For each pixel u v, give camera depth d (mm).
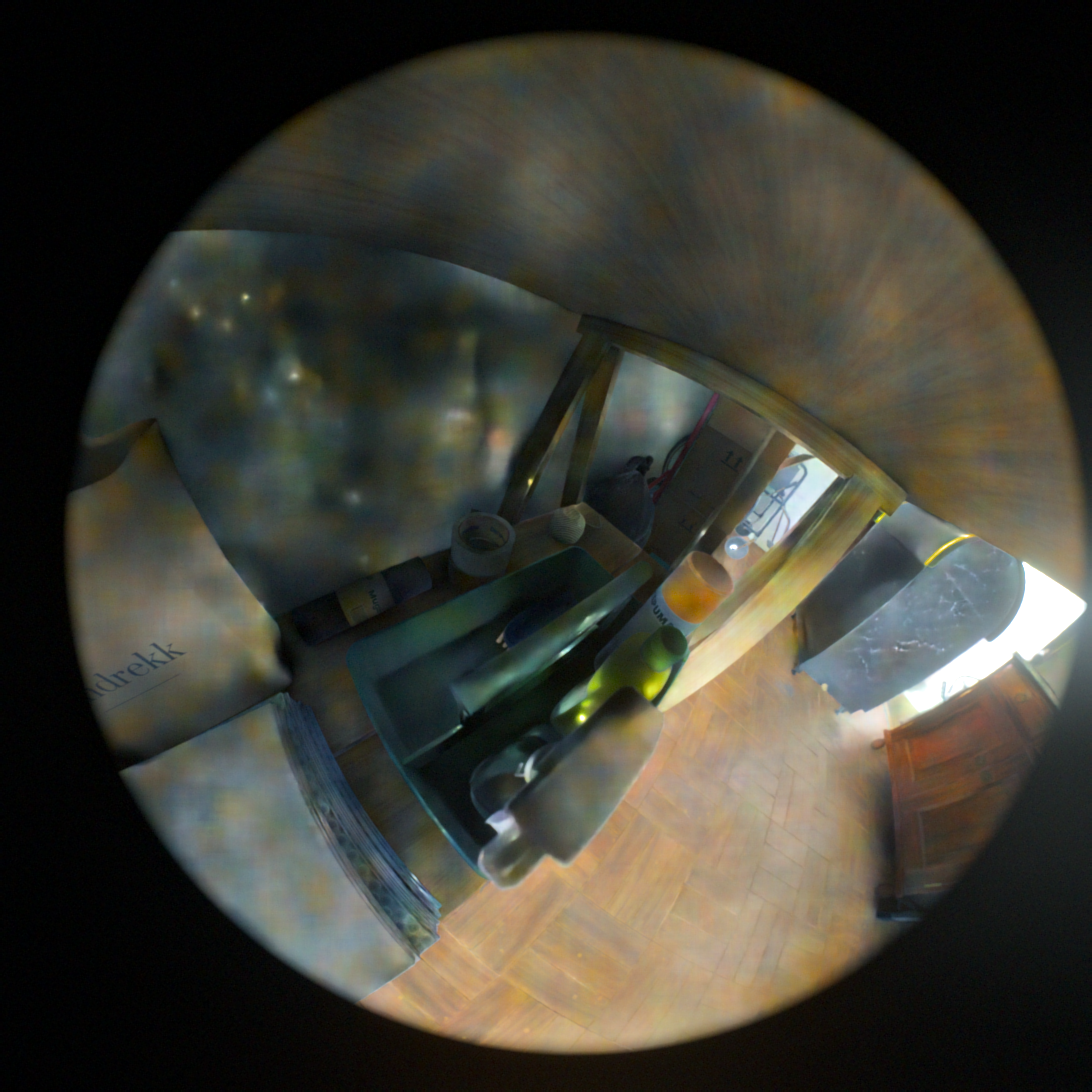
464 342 372
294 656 223
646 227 80
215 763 68
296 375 213
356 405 310
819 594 1046
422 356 339
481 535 447
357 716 219
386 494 458
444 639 323
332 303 190
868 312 51
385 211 88
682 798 450
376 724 161
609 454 1046
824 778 529
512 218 101
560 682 353
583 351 437
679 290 145
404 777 141
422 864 135
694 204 52
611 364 479
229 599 132
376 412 344
